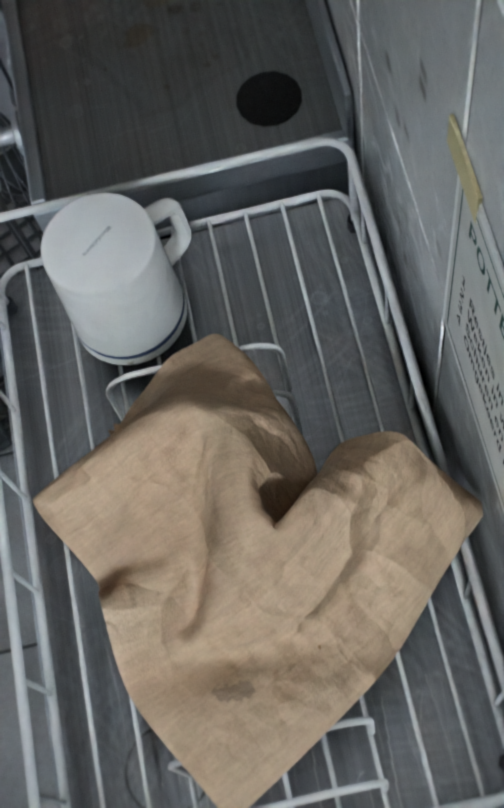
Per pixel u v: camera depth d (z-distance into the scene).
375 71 0.653
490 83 0.398
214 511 0.562
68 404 0.765
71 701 0.686
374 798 0.645
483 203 0.454
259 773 0.555
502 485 0.548
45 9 0.906
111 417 0.758
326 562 0.561
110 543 0.602
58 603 0.711
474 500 0.607
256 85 0.852
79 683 0.690
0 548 0.638
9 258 1.814
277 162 0.822
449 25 0.441
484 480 0.609
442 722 0.658
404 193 0.652
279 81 0.852
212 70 0.863
